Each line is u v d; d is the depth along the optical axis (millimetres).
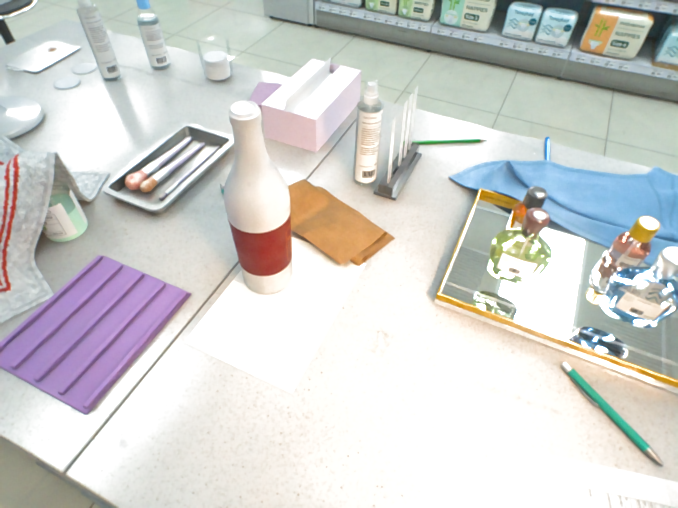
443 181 854
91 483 498
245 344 614
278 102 890
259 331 628
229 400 562
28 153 649
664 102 2846
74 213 718
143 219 773
